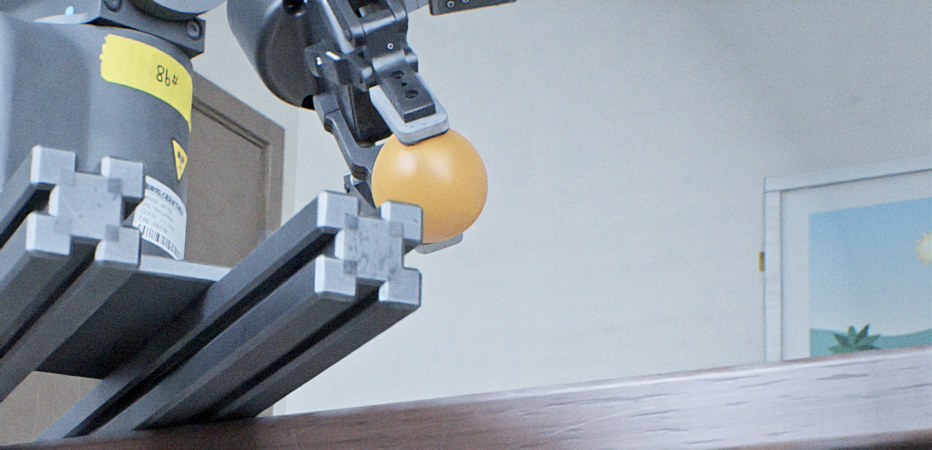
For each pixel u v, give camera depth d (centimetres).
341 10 97.0
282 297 63.0
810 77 385.7
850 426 62.3
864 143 378.0
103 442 75.6
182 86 75.3
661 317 390.4
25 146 71.1
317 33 103.5
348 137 103.3
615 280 396.6
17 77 71.3
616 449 65.8
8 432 355.1
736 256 385.6
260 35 104.6
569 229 403.5
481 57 421.0
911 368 61.7
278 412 423.9
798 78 386.8
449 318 412.4
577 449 66.4
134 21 74.0
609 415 66.1
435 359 412.1
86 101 73.0
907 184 371.5
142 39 74.1
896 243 370.2
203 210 408.3
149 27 74.4
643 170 398.4
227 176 416.2
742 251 385.3
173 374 72.3
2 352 68.3
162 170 73.9
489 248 411.2
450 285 413.8
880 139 376.7
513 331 404.9
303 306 61.5
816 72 385.3
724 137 391.6
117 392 78.7
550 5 415.6
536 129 411.5
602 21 409.2
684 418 64.9
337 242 60.9
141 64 73.9
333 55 100.0
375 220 61.3
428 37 428.1
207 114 412.4
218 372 68.3
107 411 80.8
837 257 375.0
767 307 378.5
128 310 72.8
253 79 426.7
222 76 417.4
